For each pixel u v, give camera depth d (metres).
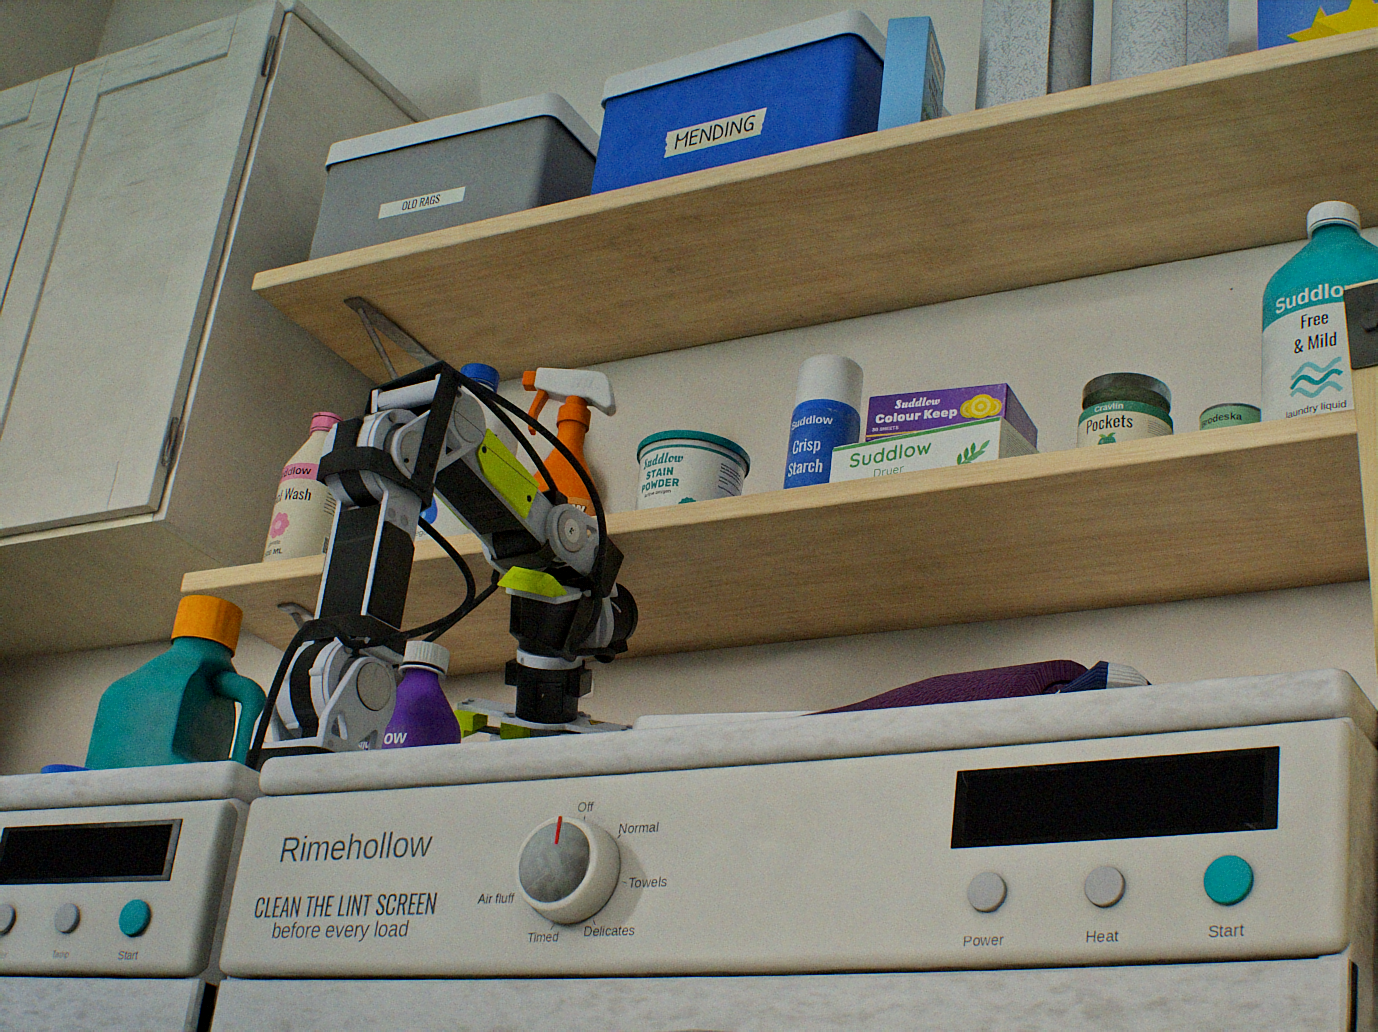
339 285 2.411
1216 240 2.124
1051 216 2.124
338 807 1.354
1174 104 1.938
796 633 2.185
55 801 1.495
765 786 1.204
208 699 1.943
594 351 2.478
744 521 1.965
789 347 2.373
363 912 1.309
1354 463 1.730
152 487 2.339
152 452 2.361
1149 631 2.011
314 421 2.401
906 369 2.281
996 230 2.158
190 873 1.394
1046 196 2.094
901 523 1.930
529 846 1.238
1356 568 1.901
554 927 1.234
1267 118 1.938
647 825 1.232
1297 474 1.758
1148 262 2.175
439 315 2.445
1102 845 1.088
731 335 2.408
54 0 3.265
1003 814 1.122
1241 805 1.058
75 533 2.402
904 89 2.099
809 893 1.161
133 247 2.552
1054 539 1.922
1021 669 1.315
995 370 2.224
